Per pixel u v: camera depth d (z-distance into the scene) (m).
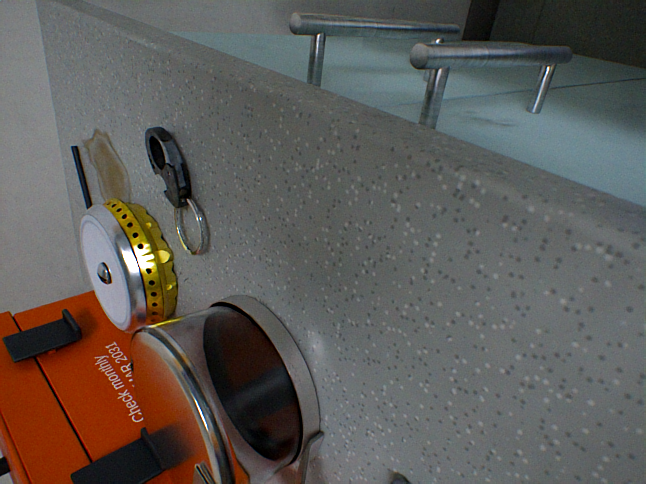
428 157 0.152
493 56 0.263
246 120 0.216
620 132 0.321
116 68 0.303
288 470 0.281
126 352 0.401
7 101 0.493
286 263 0.224
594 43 0.889
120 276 0.308
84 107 0.365
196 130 0.251
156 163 0.275
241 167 0.229
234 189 0.239
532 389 0.146
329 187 0.188
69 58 0.359
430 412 0.181
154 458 0.314
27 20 0.474
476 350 0.157
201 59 0.236
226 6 0.605
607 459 0.134
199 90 0.238
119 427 0.341
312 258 0.208
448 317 0.162
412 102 0.322
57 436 0.328
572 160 0.247
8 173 0.523
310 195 0.197
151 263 0.306
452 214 0.149
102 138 0.355
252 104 0.209
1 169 0.517
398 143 0.159
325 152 0.184
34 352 0.374
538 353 0.141
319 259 0.205
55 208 0.575
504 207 0.136
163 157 0.279
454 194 0.147
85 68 0.341
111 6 0.518
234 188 0.239
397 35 0.341
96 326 0.421
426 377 0.177
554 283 0.131
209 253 0.279
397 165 0.160
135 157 0.320
